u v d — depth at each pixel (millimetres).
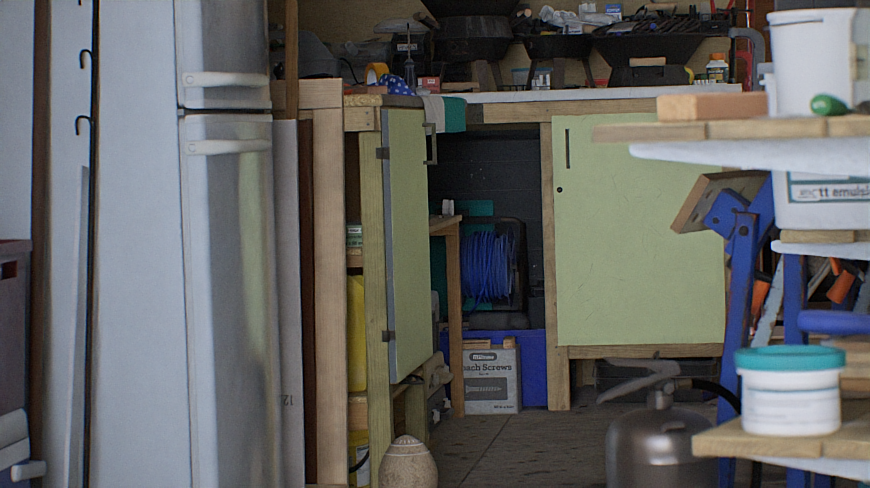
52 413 4057
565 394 6585
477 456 5738
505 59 7150
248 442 4194
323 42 6943
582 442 5923
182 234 4010
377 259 5048
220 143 3980
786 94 2709
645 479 3387
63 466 4060
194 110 4072
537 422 6342
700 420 3425
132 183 4010
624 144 6497
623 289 6523
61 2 4008
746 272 3717
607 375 6705
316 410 4964
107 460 4048
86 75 4010
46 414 4059
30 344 3963
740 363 2234
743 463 5482
